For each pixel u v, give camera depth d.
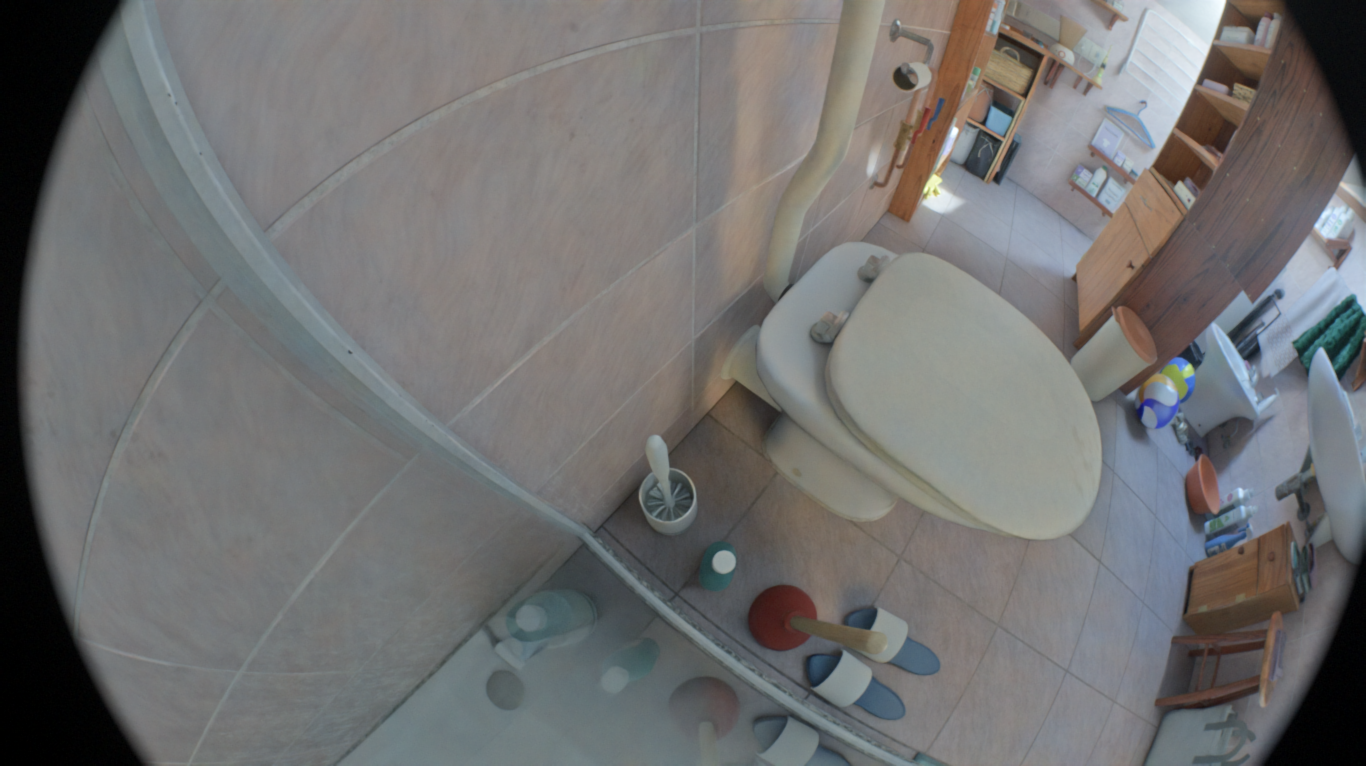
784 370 0.450
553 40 0.154
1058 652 0.503
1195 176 0.490
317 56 0.067
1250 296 0.311
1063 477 0.323
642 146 0.262
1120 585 0.554
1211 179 0.313
